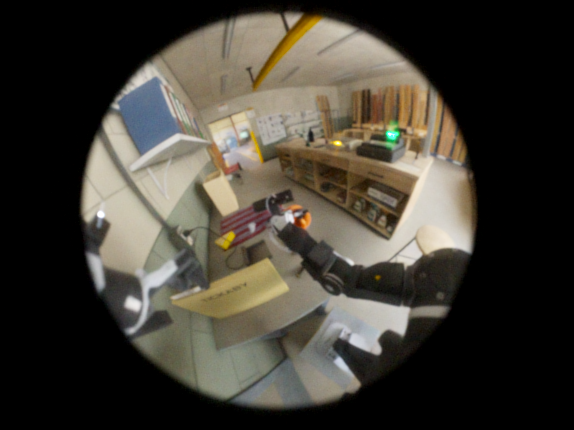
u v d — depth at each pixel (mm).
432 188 1489
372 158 1007
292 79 3162
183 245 416
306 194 2457
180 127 384
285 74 2647
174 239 387
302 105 4665
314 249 279
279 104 4308
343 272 243
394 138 852
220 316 337
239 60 1448
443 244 426
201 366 170
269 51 1379
